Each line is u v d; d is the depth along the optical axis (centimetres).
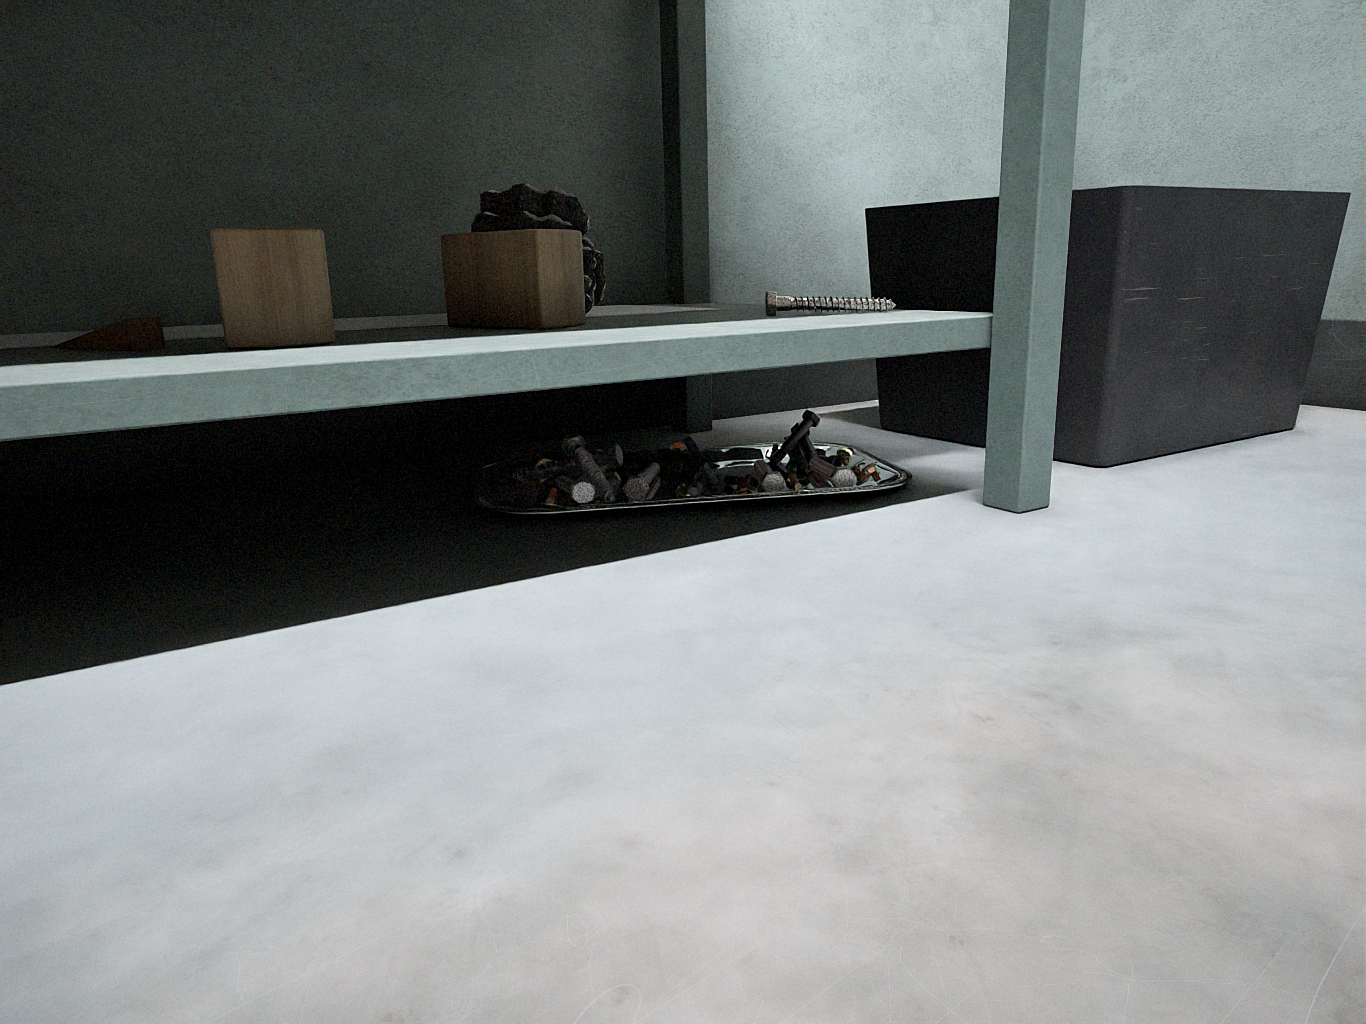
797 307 98.0
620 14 128.2
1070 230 105.0
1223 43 151.6
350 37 111.4
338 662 59.9
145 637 64.8
